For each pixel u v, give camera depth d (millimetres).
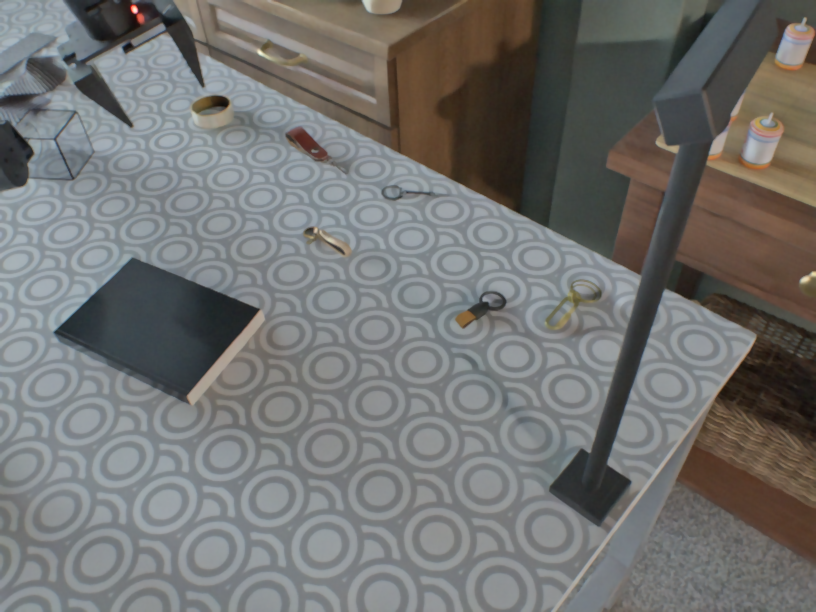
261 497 732
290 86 1483
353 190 1069
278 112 1221
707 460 1435
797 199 924
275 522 713
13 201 1078
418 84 1344
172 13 816
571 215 1727
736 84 368
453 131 1517
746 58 378
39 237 1020
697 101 342
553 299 905
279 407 807
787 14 1270
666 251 475
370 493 731
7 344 884
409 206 1039
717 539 1530
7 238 1021
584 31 1416
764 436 1316
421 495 727
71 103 1263
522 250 968
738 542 1524
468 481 736
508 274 938
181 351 839
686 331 862
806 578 1467
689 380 813
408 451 763
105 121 1220
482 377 826
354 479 742
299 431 784
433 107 1418
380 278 941
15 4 1546
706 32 394
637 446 758
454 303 906
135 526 715
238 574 678
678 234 465
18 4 1545
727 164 973
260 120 1206
